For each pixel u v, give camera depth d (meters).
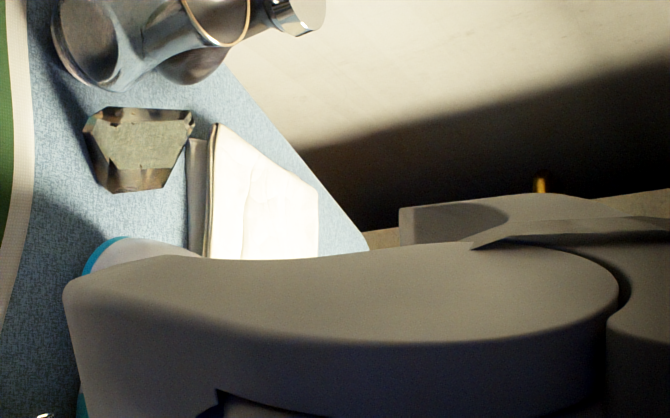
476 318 0.077
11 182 0.308
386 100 0.665
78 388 0.332
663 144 0.766
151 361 0.105
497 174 0.882
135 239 0.325
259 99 0.668
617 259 0.089
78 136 0.345
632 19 0.513
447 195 0.980
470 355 0.072
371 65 0.594
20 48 0.318
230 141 0.426
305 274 0.104
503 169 0.862
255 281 0.104
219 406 0.110
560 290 0.081
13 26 0.316
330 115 0.704
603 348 0.076
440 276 0.093
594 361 0.075
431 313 0.081
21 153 0.314
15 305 0.306
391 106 0.678
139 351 0.107
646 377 0.067
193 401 0.100
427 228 0.156
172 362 0.101
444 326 0.076
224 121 0.451
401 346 0.074
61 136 0.336
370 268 0.102
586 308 0.075
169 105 0.405
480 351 0.072
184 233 0.407
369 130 0.742
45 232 0.323
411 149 0.797
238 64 0.597
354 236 0.599
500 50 0.564
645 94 0.640
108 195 0.359
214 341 0.091
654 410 0.067
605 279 0.082
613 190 0.940
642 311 0.072
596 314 0.074
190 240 0.408
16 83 0.315
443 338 0.073
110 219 0.358
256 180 0.453
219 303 0.097
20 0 0.321
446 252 0.103
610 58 0.573
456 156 0.818
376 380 0.077
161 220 0.391
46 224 0.324
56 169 0.331
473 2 0.495
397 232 0.733
